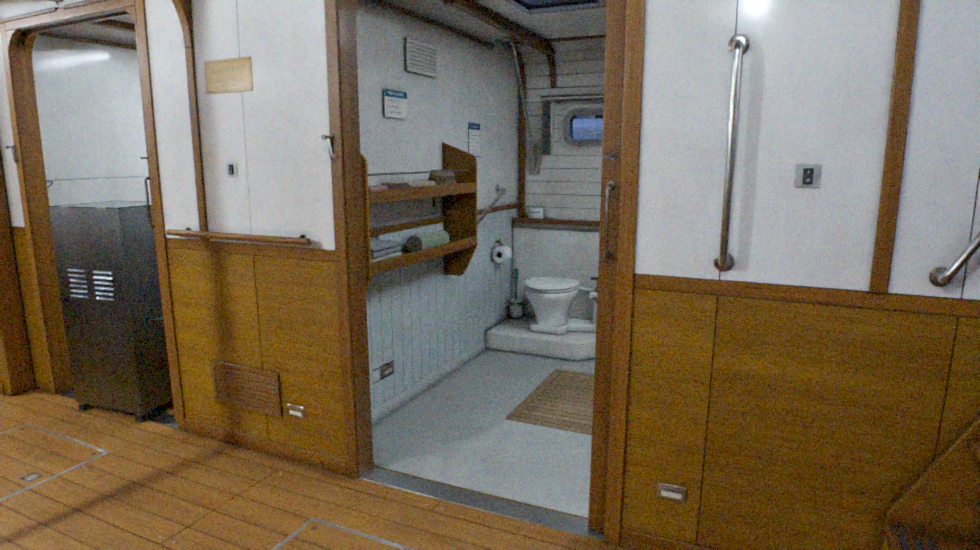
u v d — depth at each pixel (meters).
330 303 2.384
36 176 3.149
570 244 4.305
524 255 4.466
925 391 1.594
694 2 1.657
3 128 3.108
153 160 2.646
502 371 3.741
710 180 1.726
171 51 2.499
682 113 1.725
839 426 1.700
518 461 2.628
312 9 2.173
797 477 1.773
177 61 2.494
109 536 2.073
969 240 1.496
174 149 2.592
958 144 1.466
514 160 4.406
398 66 2.963
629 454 1.981
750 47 1.621
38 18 2.815
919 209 1.526
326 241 2.337
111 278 2.863
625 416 1.953
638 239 1.842
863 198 1.575
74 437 2.818
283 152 2.346
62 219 2.904
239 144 2.432
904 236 1.551
